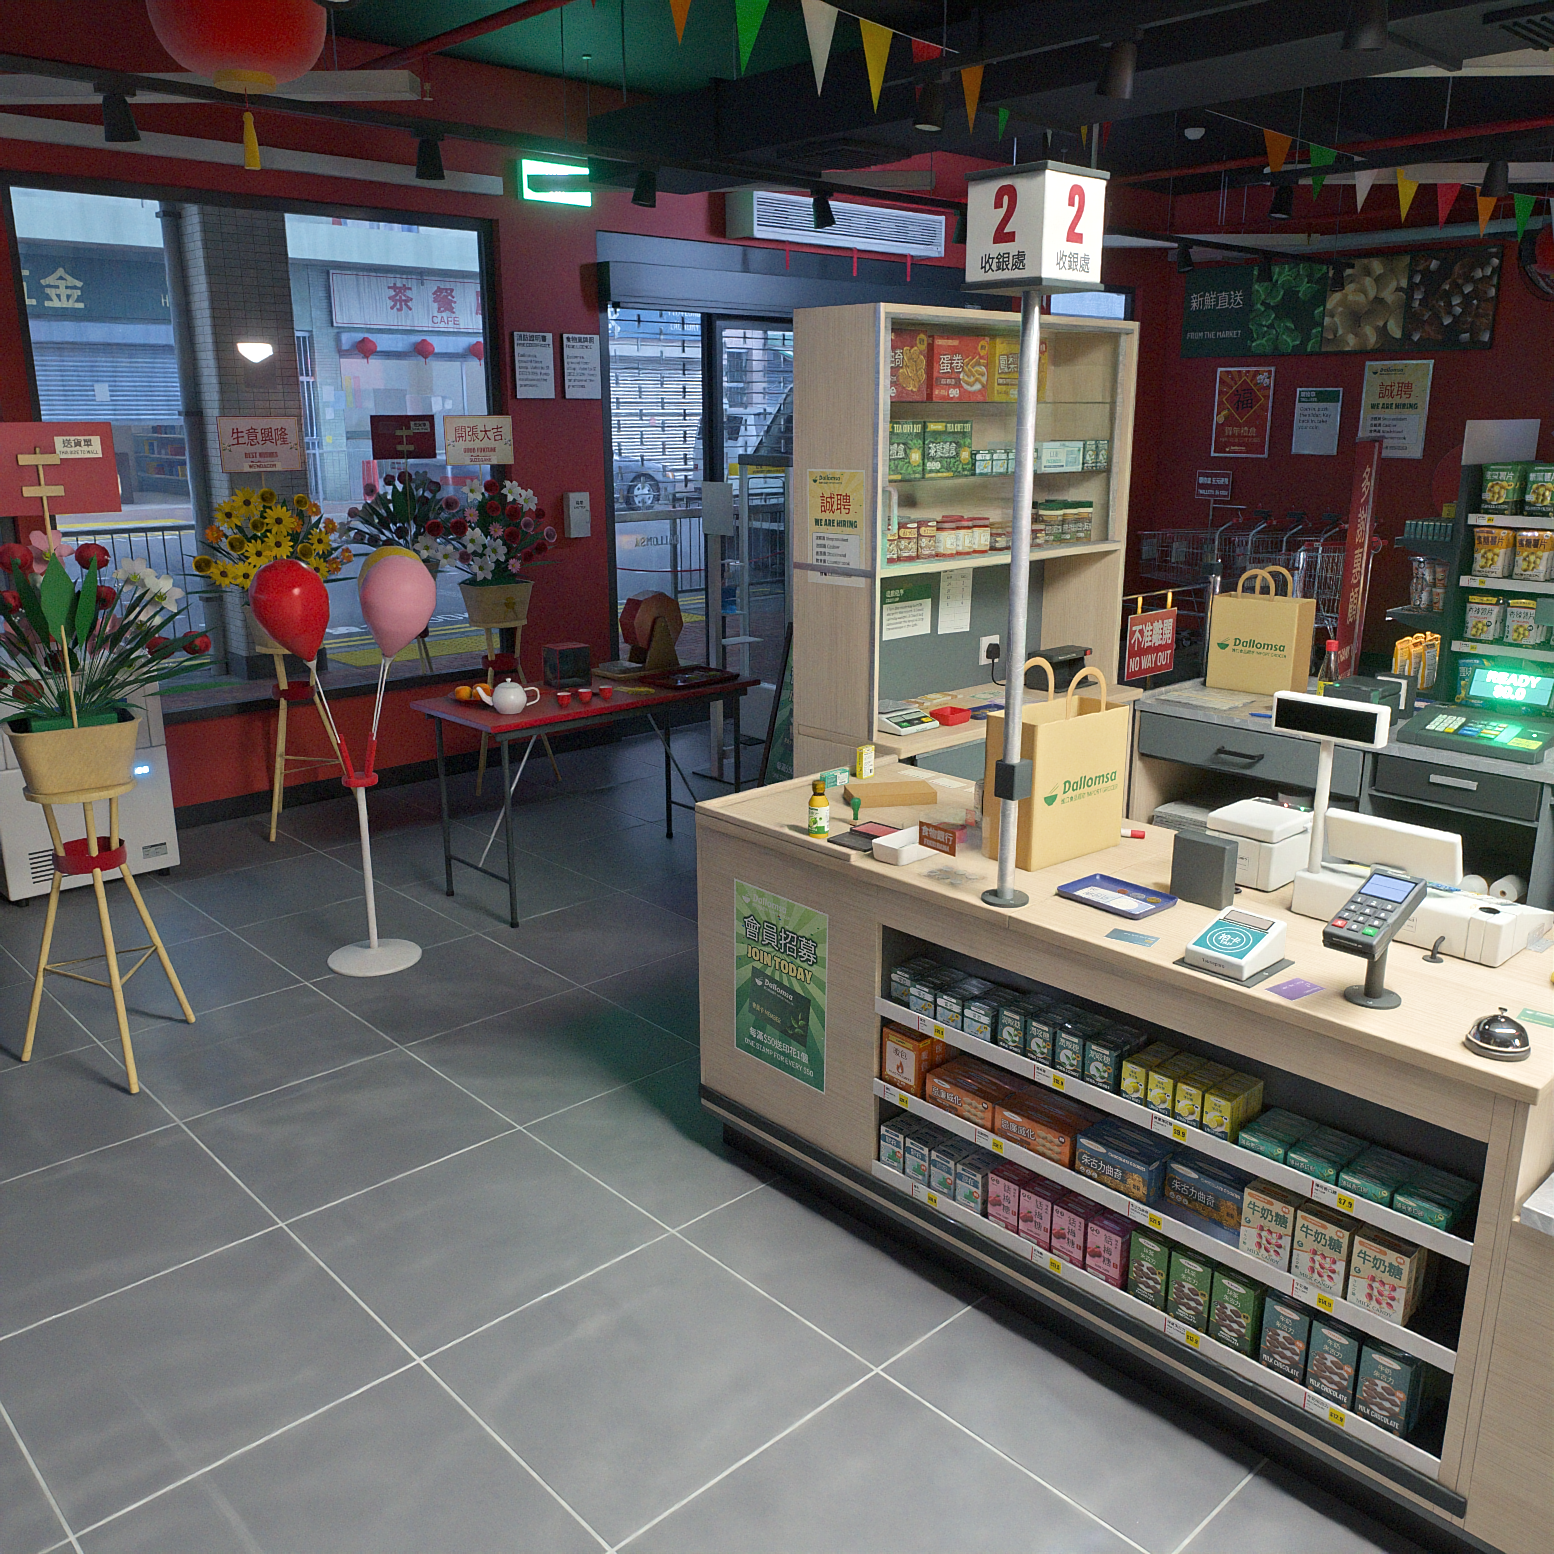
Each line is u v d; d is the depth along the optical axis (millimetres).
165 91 3784
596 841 5705
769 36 5693
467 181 6149
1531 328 8436
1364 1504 2230
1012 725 2456
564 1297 2781
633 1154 3314
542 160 6438
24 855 4894
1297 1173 2151
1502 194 4706
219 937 4672
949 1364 2586
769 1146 3149
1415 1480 2089
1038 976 2468
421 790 6466
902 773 3441
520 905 4972
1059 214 2163
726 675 5278
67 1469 2331
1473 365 8716
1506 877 3798
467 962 4461
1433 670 6266
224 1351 2622
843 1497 2271
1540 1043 1982
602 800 6301
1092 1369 2573
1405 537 6196
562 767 6879
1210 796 4539
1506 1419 1976
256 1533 2198
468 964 4445
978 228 2235
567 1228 3015
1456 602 6099
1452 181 5894
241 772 6005
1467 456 5944
